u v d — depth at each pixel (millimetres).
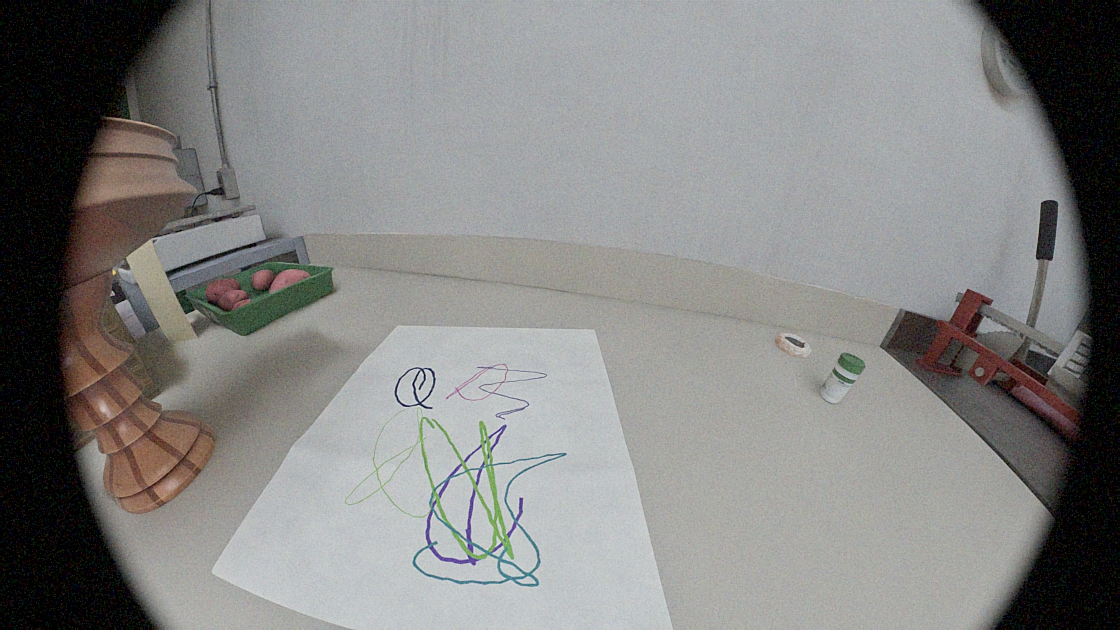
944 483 135
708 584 114
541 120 374
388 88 374
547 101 358
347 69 358
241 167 522
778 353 348
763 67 266
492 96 365
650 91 323
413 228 514
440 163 437
